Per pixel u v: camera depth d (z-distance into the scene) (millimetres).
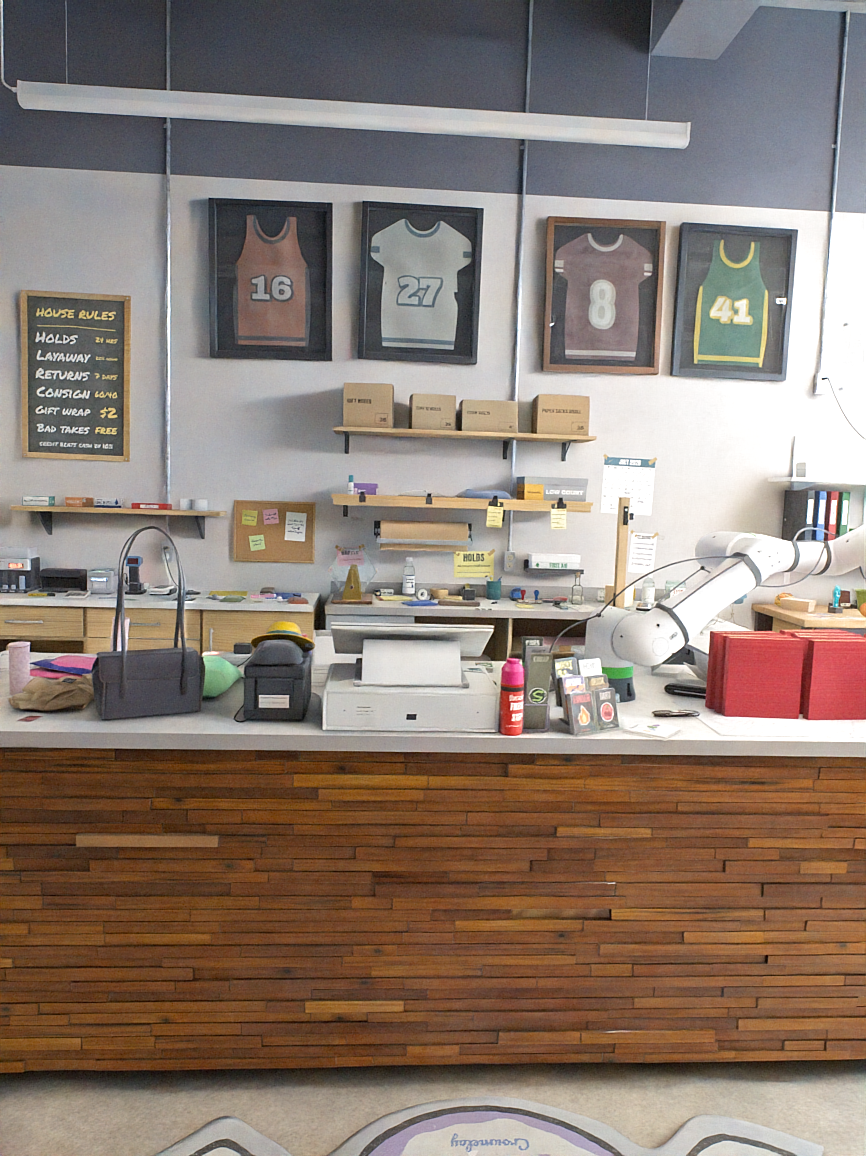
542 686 1997
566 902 2044
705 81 4427
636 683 2593
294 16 4266
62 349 4346
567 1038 2080
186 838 1962
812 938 2101
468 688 2026
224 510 4491
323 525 4532
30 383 4352
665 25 4141
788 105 4467
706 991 2097
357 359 4456
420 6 4299
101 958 1992
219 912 1993
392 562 4576
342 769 1980
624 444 4593
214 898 1989
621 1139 1938
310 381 4452
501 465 4561
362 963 2028
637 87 4408
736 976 2093
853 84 4478
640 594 4664
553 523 4306
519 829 2027
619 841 2033
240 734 1936
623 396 4566
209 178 4317
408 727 1990
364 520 4544
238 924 2001
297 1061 2040
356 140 4345
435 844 2004
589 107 4403
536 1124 1976
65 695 2057
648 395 4574
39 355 4341
